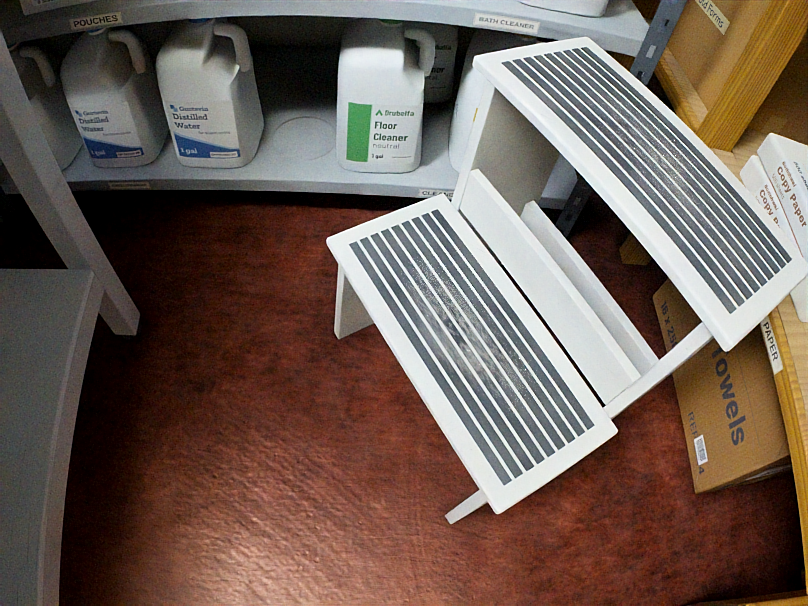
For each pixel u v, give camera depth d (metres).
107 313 0.798
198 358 0.885
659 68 0.899
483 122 0.638
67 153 0.889
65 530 0.698
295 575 0.727
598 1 0.643
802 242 0.601
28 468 0.533
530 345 0.680
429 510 0.801
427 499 0.810
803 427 0.534
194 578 0.701
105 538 0.706
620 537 0.798
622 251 1.084
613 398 0.627
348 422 0.860
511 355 0.670
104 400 0.822
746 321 0.433
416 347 0.663
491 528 0.794
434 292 0.707
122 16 0.604
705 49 0.805
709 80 0.809
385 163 0.935
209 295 0.947
